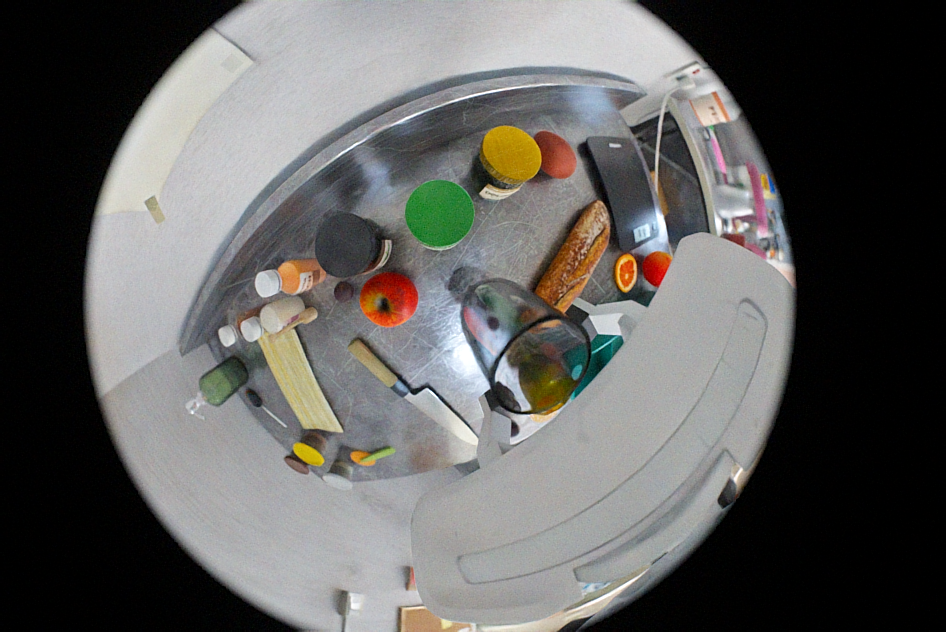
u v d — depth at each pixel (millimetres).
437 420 339
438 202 168
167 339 159
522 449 62
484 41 82
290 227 225
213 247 158
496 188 200
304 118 108
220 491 128
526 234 273
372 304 228
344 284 262
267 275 163
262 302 286
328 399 336
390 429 356
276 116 84
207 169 69
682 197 513
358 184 237
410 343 309
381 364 305
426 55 93
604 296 299
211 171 75
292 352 300
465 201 169
